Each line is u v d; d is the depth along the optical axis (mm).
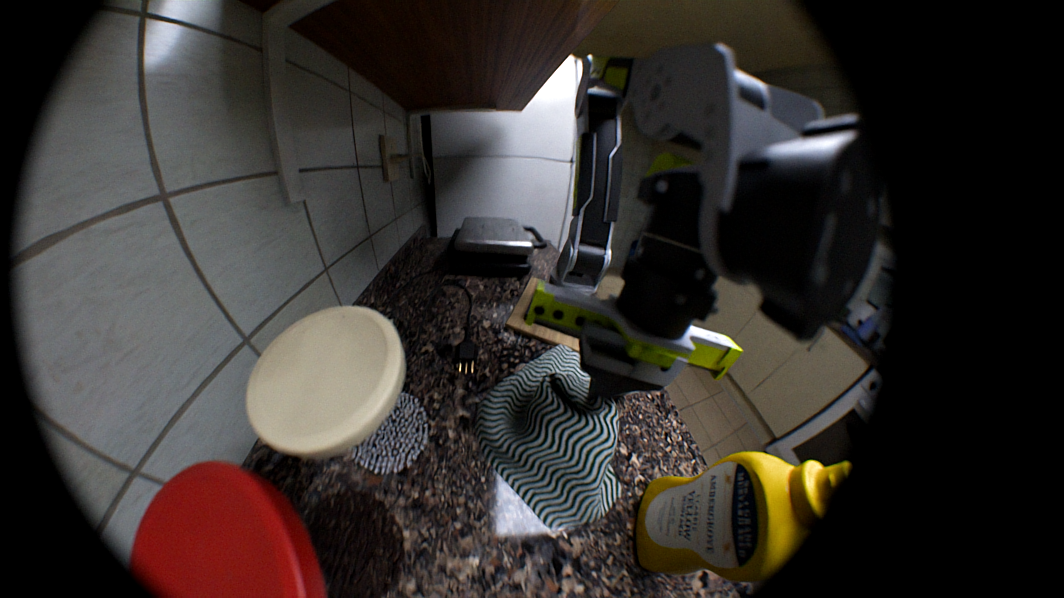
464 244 461
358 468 137
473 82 319
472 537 82
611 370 101
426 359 282
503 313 371
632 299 91
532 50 185
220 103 67
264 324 146
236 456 75
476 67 255
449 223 835
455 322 356
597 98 174
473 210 792
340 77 200
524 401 209
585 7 79
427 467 146
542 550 62
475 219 642
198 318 79
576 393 152
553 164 646
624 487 90
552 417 140
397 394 94
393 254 507
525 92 350
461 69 264
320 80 166
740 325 498
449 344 309
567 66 430
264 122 116
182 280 68
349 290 312
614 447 100
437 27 146
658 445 111
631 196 1740
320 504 88
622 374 97
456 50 202
